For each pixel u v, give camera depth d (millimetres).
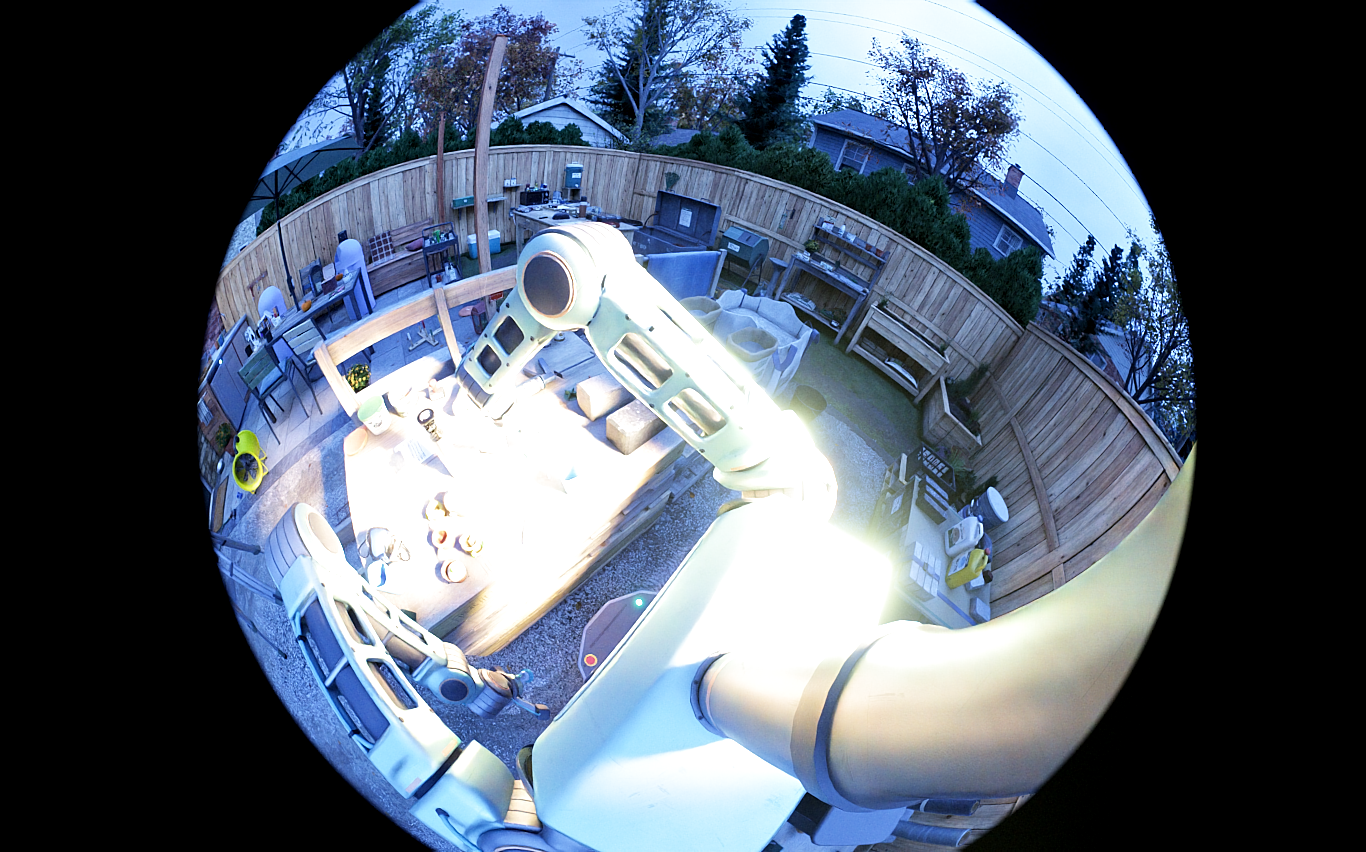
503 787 68
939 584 1089
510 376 357
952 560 1212
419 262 2559
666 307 282
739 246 3815
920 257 2835
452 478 642
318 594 68
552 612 1064
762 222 4063
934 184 2621
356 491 471
